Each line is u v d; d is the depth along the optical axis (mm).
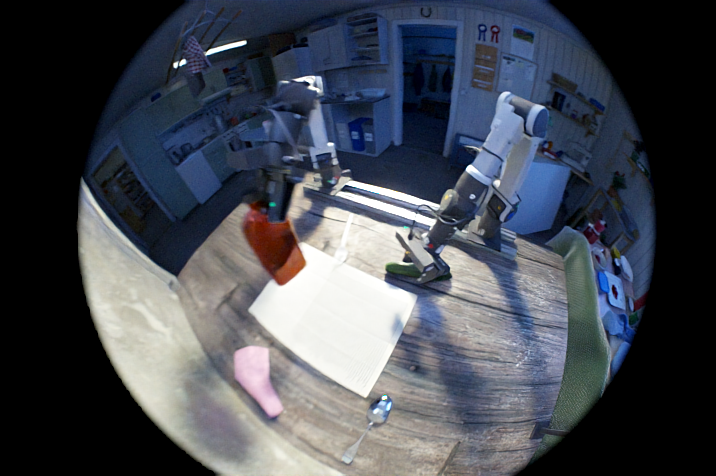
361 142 2670
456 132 2216
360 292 470
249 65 2125
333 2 988
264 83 2658
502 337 332
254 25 1019
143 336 142
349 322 417
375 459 172
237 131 2499
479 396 246
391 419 246
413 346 363
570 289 384
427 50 3155
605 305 319
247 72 2270
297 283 497
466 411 228
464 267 486
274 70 2646
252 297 466
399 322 407
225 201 2354
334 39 1617
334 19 1515
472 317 387
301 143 3225
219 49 1149
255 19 876
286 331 401
